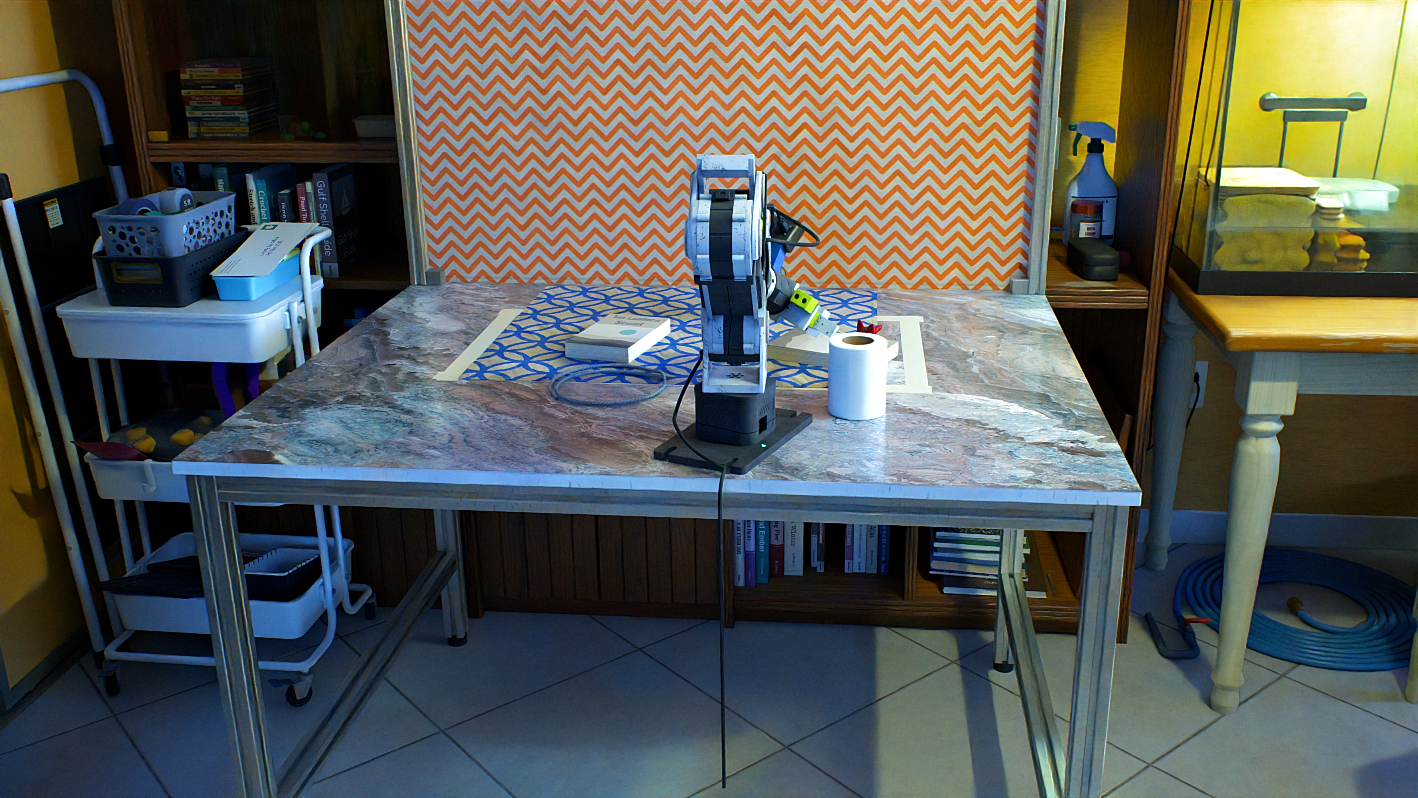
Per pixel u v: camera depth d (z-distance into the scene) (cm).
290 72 288.8
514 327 216.0
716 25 225.8
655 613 277.7
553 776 225.2
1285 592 285.3
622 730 238.2
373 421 173.8
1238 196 229.8
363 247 288.7
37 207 248.0
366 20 283.3
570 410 176.9
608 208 238.6
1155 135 240.5
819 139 230.2
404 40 230.2
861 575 278.3
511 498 159.5
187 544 274.6
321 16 284.0
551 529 270.6
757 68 227.4
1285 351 211.1
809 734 236.2
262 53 288.0
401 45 230.1
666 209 237.5
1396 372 216.4
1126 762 226.9
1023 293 232.3
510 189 239.6
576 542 271.0
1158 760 227.3
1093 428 167.7
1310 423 297.6
